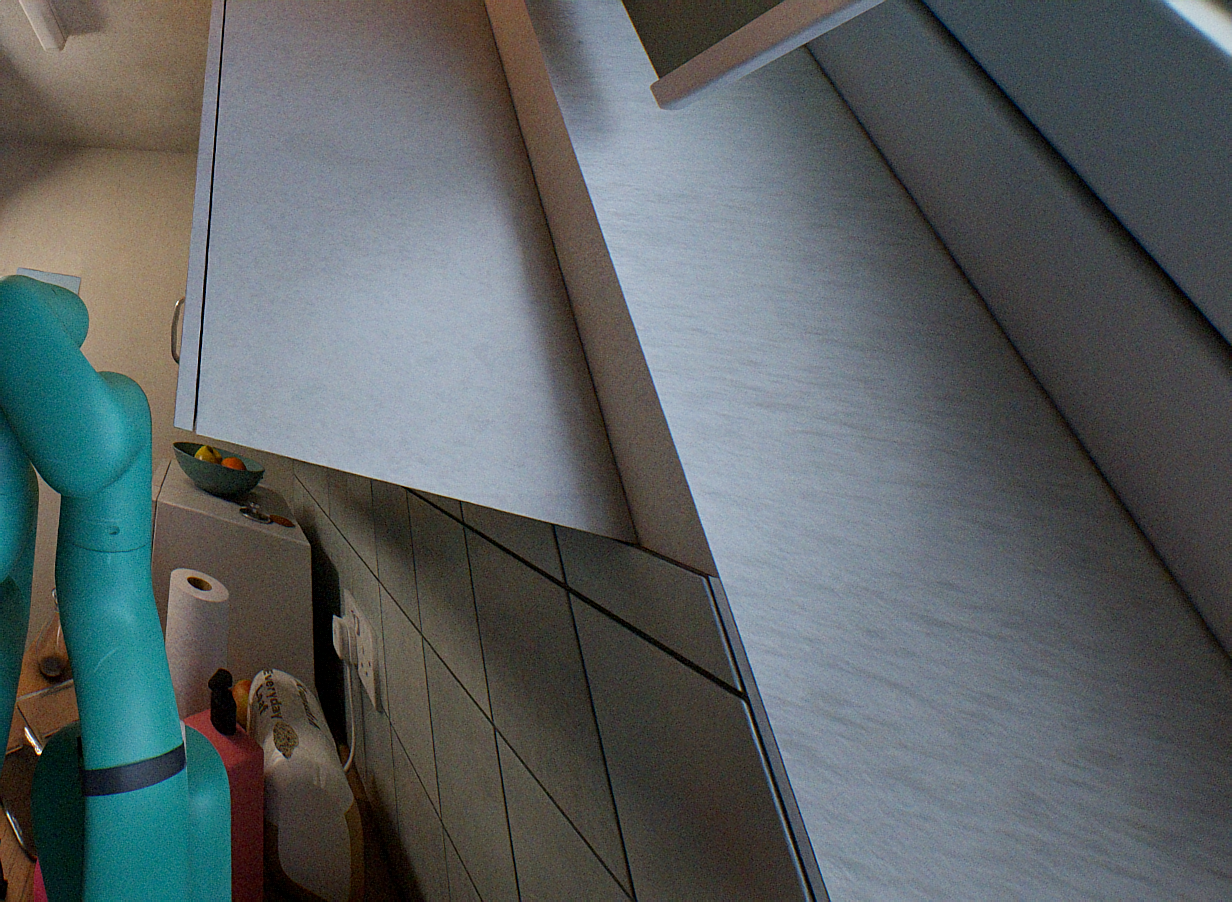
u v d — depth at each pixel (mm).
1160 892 177
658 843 254
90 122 1809
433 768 486
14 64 1512
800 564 235
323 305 389
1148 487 214
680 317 294
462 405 336
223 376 381
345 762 709
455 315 364
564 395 325
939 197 282
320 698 843
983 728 202
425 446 329
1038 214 248
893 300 275
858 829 198
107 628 312
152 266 1713
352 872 502
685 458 263
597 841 291
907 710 209
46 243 1862
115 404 337
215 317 405
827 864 196
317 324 383
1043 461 233
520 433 321
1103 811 187
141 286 1686
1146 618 206
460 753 440
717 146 335
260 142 477
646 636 271
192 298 419
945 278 274
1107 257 228
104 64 1414
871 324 272
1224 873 176
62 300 429
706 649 237
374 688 633
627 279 310
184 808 268
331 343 374
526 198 392
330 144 458
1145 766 190
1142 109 224
